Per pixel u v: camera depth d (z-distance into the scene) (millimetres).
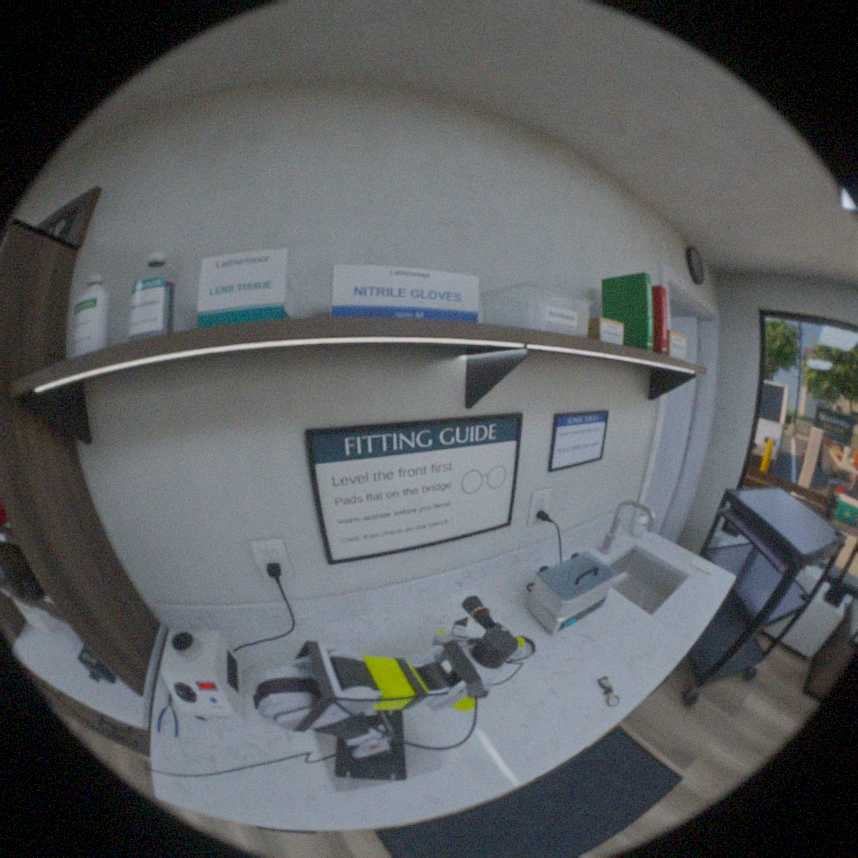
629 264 788
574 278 704
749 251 720
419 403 611
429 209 514
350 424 566
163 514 438
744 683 461
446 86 356
